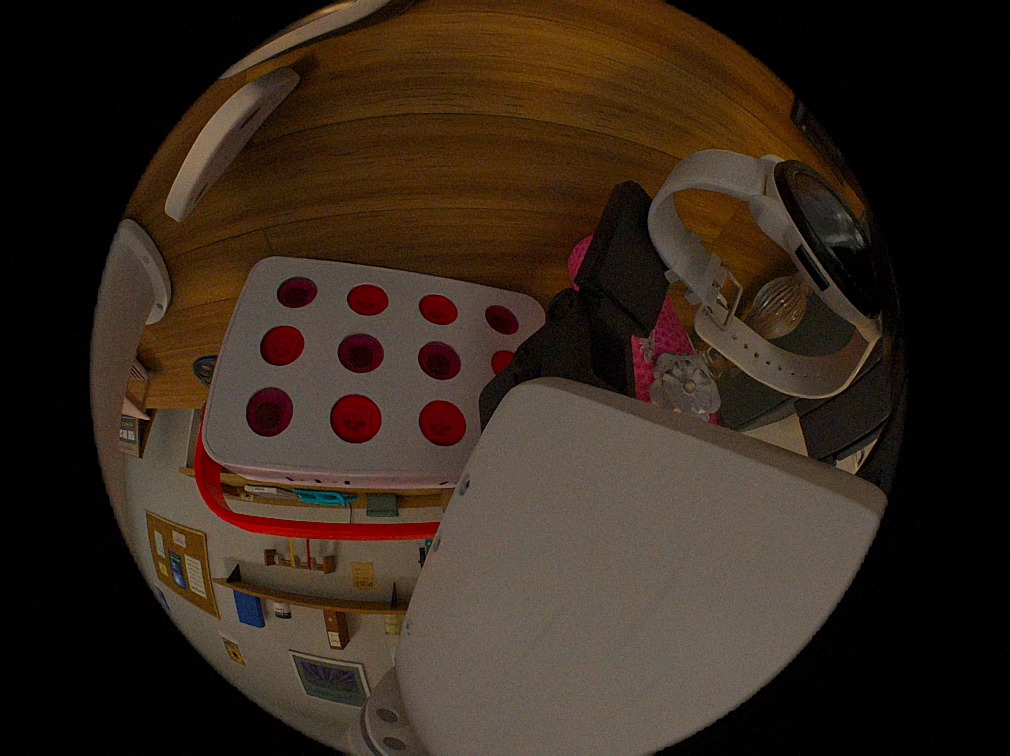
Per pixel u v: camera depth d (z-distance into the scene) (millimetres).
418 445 141
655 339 137
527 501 52
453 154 122
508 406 72
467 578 53
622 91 92
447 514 73
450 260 186
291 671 927
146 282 102
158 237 93
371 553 1456
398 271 183
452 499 74
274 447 111
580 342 72
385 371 151
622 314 82
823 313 211
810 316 233
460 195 144
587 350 73
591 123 110
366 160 115
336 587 1319
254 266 140
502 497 57
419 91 90
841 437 188
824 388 64
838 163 55
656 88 87
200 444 97
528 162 130
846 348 55
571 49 74
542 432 58
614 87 91
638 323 86
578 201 154
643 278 81
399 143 112
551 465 52
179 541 1087
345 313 155
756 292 240
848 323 173
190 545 1118
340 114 90
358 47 61
